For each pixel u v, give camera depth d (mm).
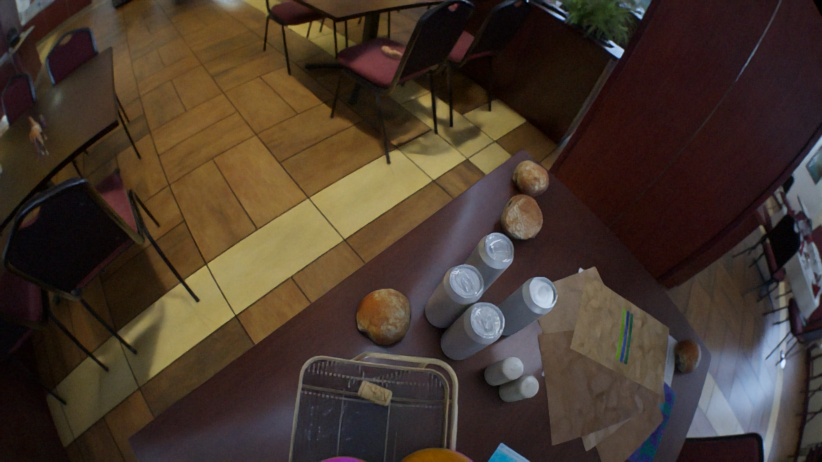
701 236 913
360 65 1524
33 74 1614
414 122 2039
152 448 377
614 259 774
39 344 837
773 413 1220
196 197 1501
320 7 1286
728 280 1918
